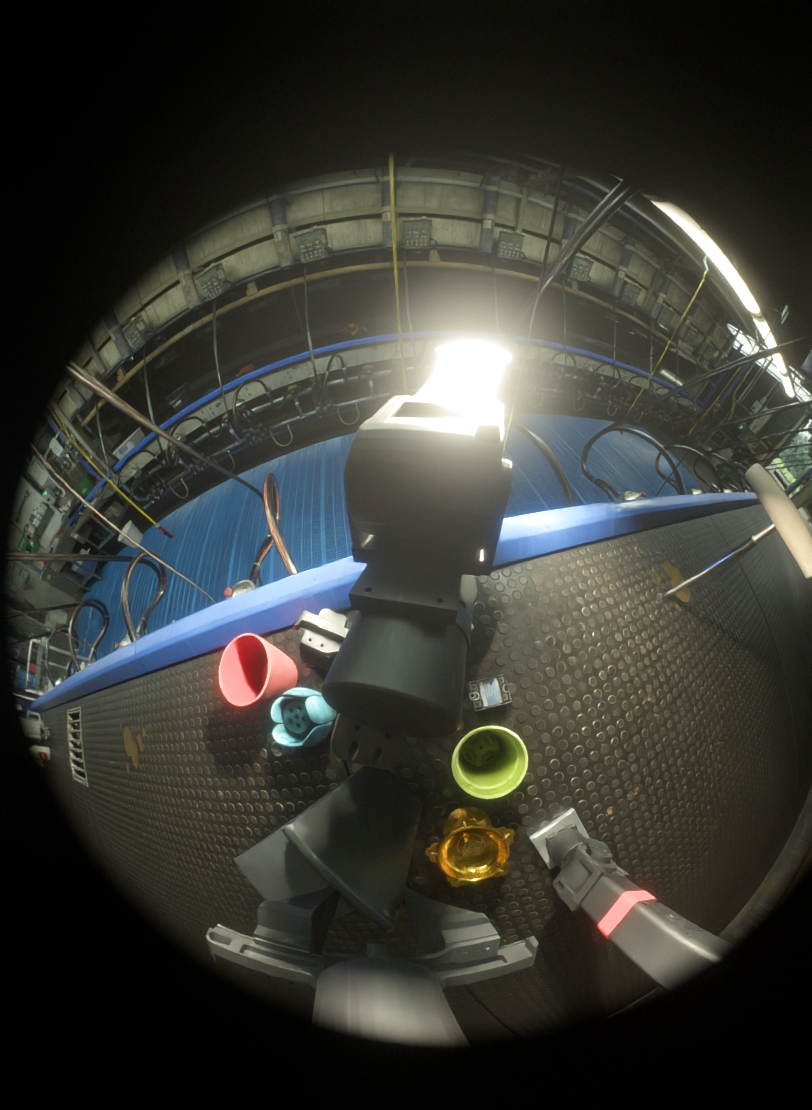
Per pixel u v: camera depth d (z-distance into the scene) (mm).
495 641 386
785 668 369
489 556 115
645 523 511
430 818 269
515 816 274
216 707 297
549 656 380
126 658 251
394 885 103
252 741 286
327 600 372
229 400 1193
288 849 96
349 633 96
